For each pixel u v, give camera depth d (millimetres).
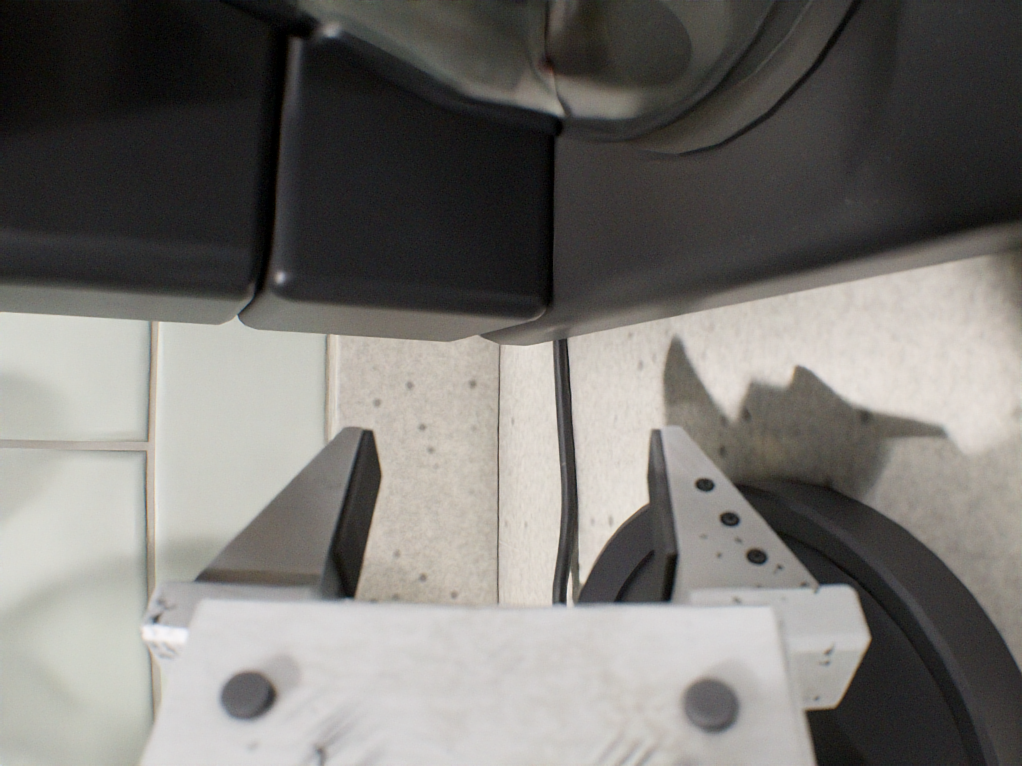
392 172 230
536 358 354
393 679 88
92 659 302
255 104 212
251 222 210
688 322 261
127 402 315
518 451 367
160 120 199
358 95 226
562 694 86
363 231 225
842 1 150
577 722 83
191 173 203
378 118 229
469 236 241
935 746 154
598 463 307
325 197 220
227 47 208
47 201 185
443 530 368
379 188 228
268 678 88
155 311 235
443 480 369
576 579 318
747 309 237
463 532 373
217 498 331
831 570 186
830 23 153
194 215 203
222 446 333
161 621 116
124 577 311
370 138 227
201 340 331
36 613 293
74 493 304
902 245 149
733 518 135
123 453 315
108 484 310
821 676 117
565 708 85
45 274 189
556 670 88
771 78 169
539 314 255
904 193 141
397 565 357
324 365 358
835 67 155
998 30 121
